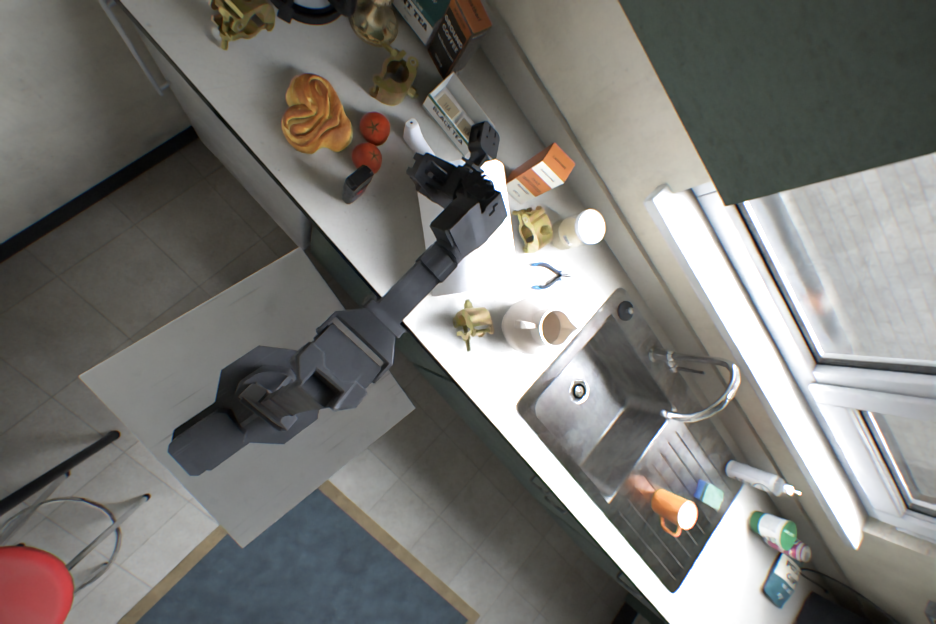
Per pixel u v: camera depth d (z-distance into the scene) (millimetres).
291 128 743
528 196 939
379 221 851
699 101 397
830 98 325
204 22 720
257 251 1571
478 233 534
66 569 1024
